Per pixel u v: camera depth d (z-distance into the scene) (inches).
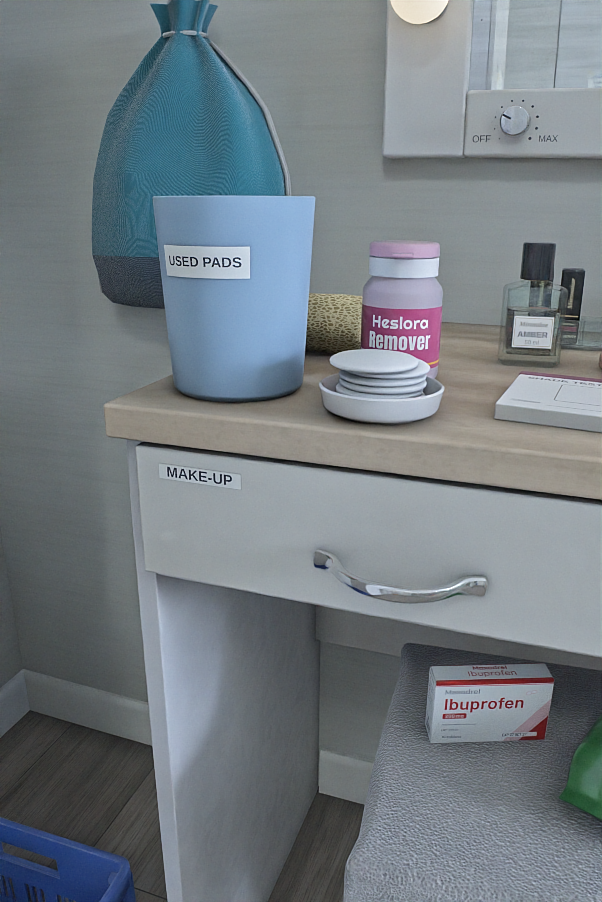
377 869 19.22
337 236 34.04
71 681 50.09
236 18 32.40
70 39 35.38
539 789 21.79
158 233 19.14
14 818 42.50
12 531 47.42
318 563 18.75
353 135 32.34
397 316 20.97
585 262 30.75
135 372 40.24
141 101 31.51
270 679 33.65
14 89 37.29
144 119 31.54
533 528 16.77
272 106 33.13
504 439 16.86
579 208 30.16
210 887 29.37
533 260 23.21
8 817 42.56
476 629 18.09
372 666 41.06
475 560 17.52
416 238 32.85
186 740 25.53
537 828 20.38
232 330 18.86
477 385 21.80
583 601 16.90
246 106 30.96
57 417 43.12
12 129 38.08
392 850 19.71
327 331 24.80
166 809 25.39
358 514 18.20
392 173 32.30
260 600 31.13
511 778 22.24
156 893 37.92
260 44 32.42
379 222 33.18
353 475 17.92
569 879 18.74
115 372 40.69
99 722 49.75
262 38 32.31
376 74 31.19
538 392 19.31
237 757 30.66
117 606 46.30
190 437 19.03
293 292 19.28
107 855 32.43
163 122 31.40
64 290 40.14
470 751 23.39
